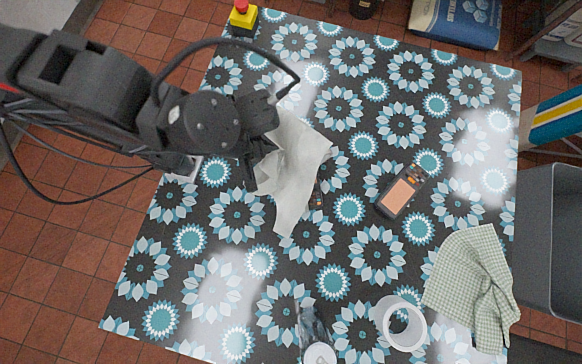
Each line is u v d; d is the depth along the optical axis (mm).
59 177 1261
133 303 493
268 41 651
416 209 553
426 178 545
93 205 1232
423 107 615
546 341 1135
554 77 1483
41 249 1175
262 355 476
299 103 609
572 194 817
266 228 534
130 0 1542
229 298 499
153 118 192
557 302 774
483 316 493
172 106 199
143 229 528
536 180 715
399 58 649
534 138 1216
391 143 590
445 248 532
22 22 1188
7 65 166
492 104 622
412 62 647
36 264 1159
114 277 1154
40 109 290
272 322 491
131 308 490
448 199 560
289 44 651
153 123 191
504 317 484
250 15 604
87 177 1265
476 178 574
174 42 1475
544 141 1193
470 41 1452
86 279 1148
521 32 1557
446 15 1406
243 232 531
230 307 495
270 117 244
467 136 599
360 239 534
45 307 1116
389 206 527
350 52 649
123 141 367
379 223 543
